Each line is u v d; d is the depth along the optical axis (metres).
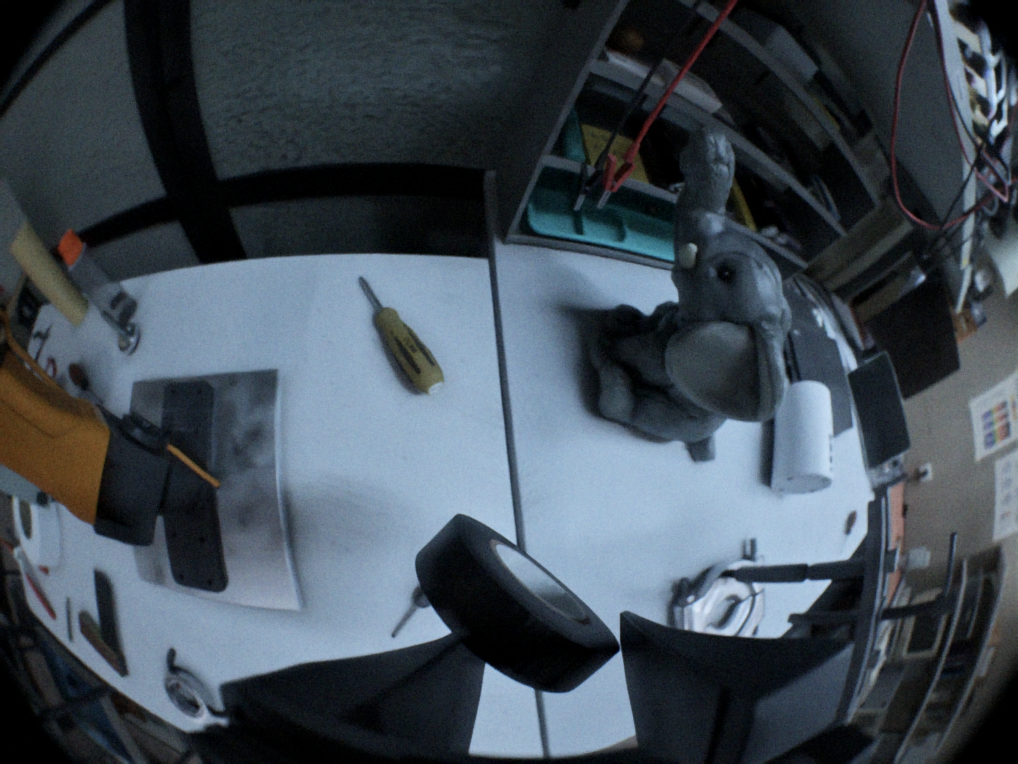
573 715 0.229
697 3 0.084
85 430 0.061
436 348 0.344
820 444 0.337
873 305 0.885
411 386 0.323
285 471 0.257
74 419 0.054
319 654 0.198
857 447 0.574
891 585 0.529
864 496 0.527
